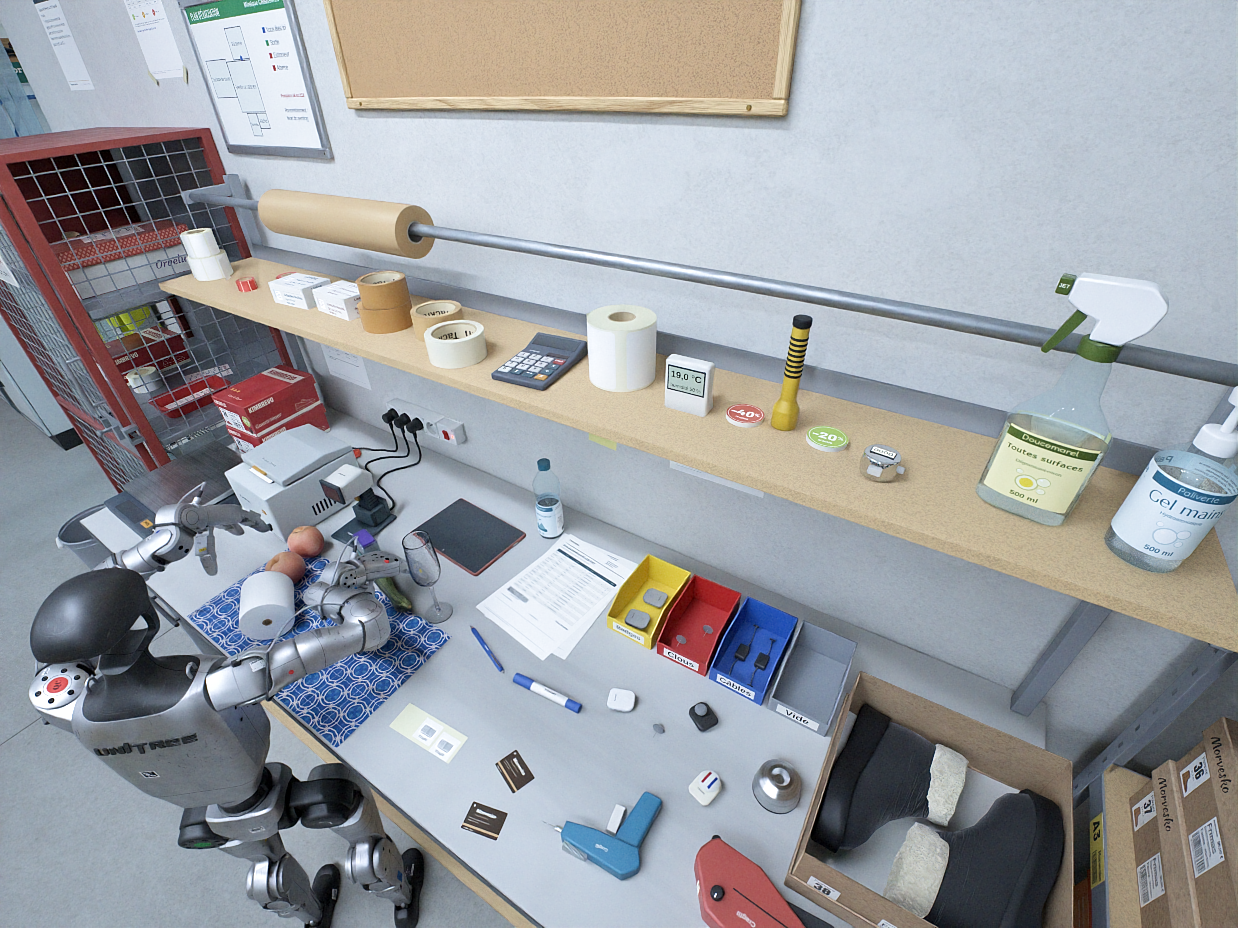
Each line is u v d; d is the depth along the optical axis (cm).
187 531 98.0
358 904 149.2
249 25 118.4
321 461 137.1
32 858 156.3
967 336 76.8
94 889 150.5
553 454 139.5
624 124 87.4
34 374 312.2
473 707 101.1
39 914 145.0
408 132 111.5
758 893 73.2
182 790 87.9
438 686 104.7
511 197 106.3
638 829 81.9
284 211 114.8
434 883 153.4
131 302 145.1
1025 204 65.9
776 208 81.8
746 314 93.0
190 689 79.4
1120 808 84.0
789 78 71.2
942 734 89.5
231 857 158.2
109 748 77.4
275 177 142.9
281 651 85.6
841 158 74.0
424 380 153.3
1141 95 55.7
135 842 160.8
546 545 135.0
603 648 111.1
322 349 174.9
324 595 99.3
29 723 191.2
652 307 102.1
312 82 117.7
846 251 79.7
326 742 95.9
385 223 100.3
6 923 142.9
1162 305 47.4
